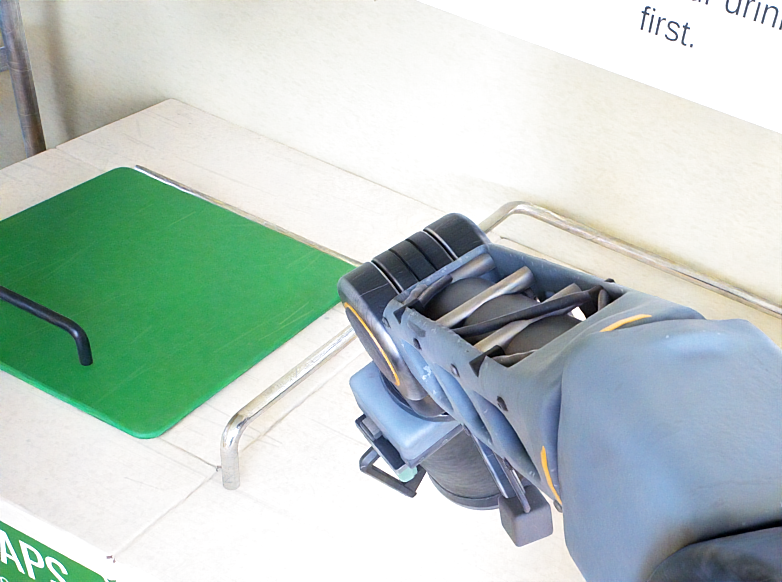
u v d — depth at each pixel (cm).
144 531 79.1
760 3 92.9
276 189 118.1
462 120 113.4
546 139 110.3
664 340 27.6
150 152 118.9
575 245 116.5
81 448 83.7
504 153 113.5
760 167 101.9
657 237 111.4
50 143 144.0
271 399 82.8
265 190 117.5
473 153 115.3
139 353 91.9
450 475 72.5
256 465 86.0
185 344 93.9
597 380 26.8
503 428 36.8
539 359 31.1
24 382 88.0
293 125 123.8
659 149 105.4
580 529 28.4
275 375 94.7
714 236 108.4
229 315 98.2
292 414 91.3
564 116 107.9
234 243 107.0
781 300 109.4
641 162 107.1
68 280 97.5
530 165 113.0
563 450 28.3
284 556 79.5
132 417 86.0
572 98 106.3
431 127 115.7
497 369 32.4
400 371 47.1
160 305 97.4
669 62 99.6
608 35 100.6
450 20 107.1
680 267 109.3
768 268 107.9
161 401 88.0
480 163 115.6
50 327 92.2
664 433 24.7
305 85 119.7
